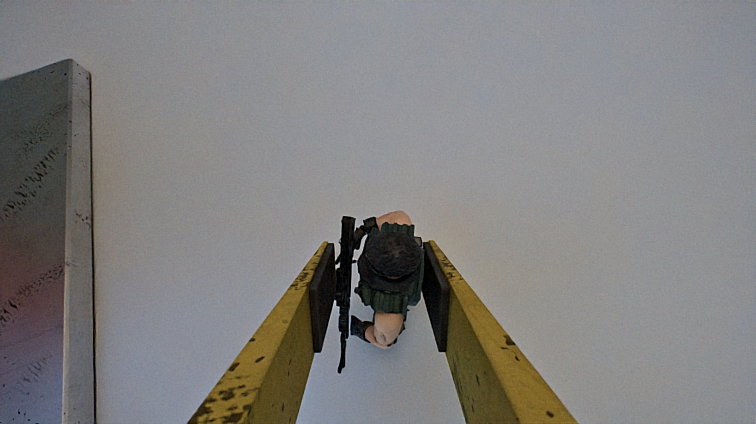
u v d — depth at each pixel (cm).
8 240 17.9
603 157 18.1
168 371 16.2
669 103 18.9
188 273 17.9
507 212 17.5
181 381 16.0
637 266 15.9
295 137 20.4
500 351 5.0
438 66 21.4
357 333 9.9
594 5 22.0
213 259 18.1
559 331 15.2
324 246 10.0
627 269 15.9
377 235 6.9
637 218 16.7
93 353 16.9
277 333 5.6
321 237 17.9
